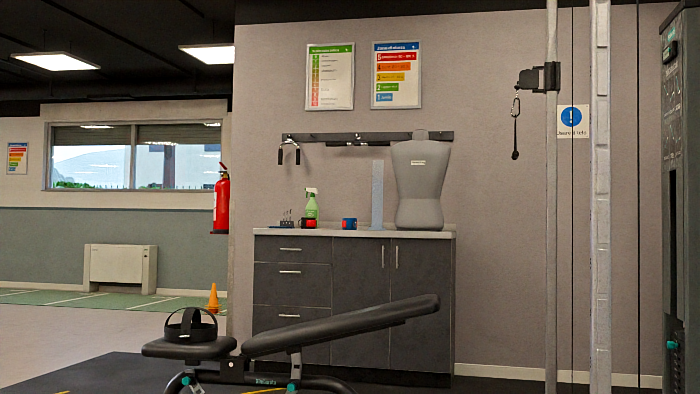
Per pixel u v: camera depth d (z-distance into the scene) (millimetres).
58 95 8103
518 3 4022
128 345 4733
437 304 2367
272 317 3821
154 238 8113
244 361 2551
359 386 3646
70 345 4691
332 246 3763
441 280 3613
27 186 8564
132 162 8309
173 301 7310
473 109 4050
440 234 3608
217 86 7593
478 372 3949
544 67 2818
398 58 4167
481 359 3960
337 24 4277
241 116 4394
